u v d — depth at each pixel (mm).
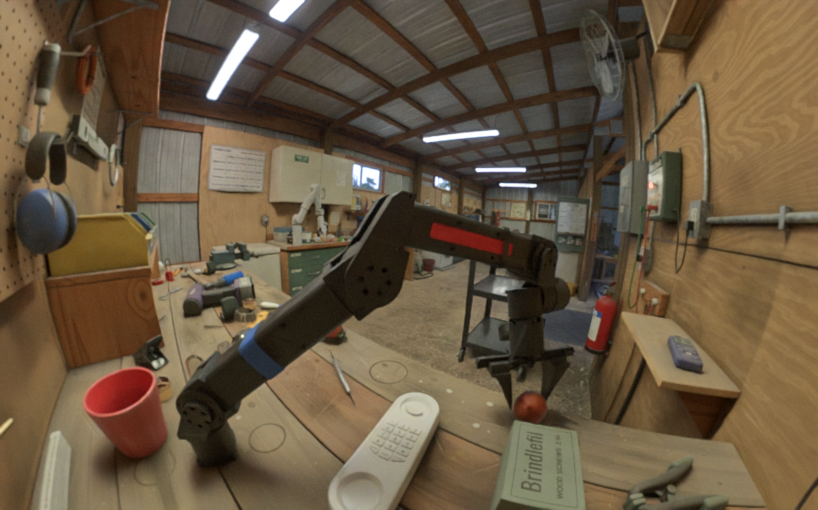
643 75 846
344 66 2044
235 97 2029
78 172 288
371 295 221
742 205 290
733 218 310
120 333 287
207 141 1819
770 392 140
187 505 119
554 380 317
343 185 3121
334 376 428
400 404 333
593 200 3329
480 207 9090
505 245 293
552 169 6683
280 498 173
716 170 386
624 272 1283
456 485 222
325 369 446
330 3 1236
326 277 216
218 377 184
